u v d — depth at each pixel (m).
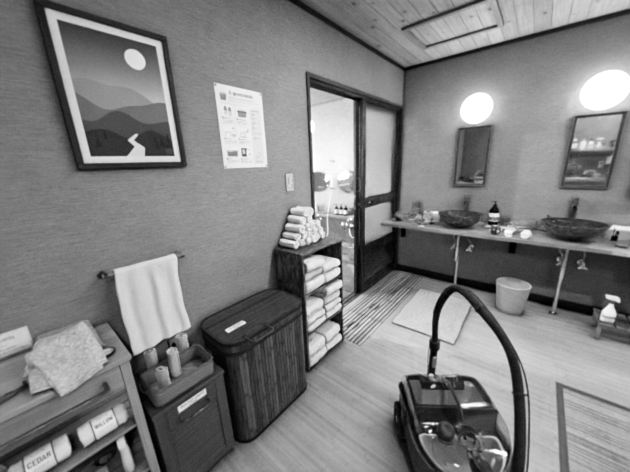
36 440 0.903
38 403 0.729
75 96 0.930
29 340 0.934
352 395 1.648
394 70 2.750
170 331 1.232
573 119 2.144
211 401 1.193
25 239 0.894
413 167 3.100
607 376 1.704
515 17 1.933
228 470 1.262
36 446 0.882
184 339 1.259
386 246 3.310
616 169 2.075
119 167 1.051
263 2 1.465
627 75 1.893
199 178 1.329
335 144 4.721
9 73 0.816
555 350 1.955
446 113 2.753
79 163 0.959
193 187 1.312
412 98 2.934
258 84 1.515
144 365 1.249
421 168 3.044
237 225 1.540
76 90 0.930
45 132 0.895
